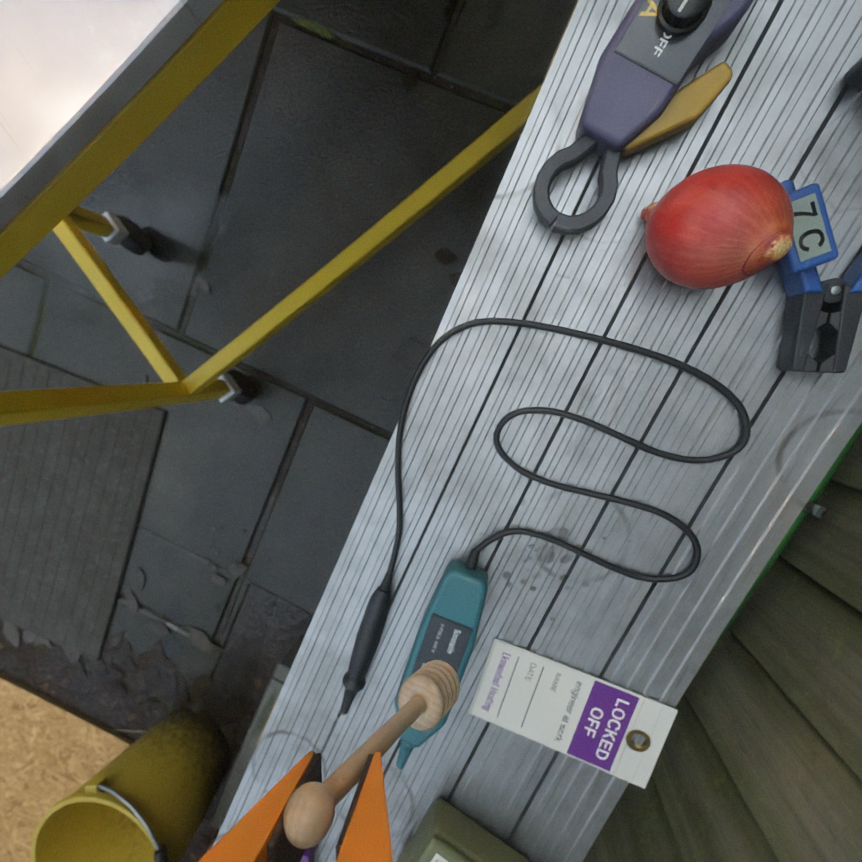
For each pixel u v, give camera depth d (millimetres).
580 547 387
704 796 503
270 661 1027
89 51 254
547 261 353
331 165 864
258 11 271
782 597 519
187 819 908
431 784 429
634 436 359
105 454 1018
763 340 334
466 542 392
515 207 352
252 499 982
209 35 266
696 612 367
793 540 533
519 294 358
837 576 461
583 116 310
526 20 780
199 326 951
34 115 264
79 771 1139
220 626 1042
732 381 341
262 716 928
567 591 384
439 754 422
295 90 858
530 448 372
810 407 336
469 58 802
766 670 488
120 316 750
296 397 935
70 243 748
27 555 1087
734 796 474
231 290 929
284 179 882
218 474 988
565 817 410
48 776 1156
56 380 1014
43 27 257
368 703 429
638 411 355
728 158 325
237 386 875
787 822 409
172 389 718
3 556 1099
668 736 589
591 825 405
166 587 1047
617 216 341
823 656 443
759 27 314
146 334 748
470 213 832
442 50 811
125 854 974
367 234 665
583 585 381
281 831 119
